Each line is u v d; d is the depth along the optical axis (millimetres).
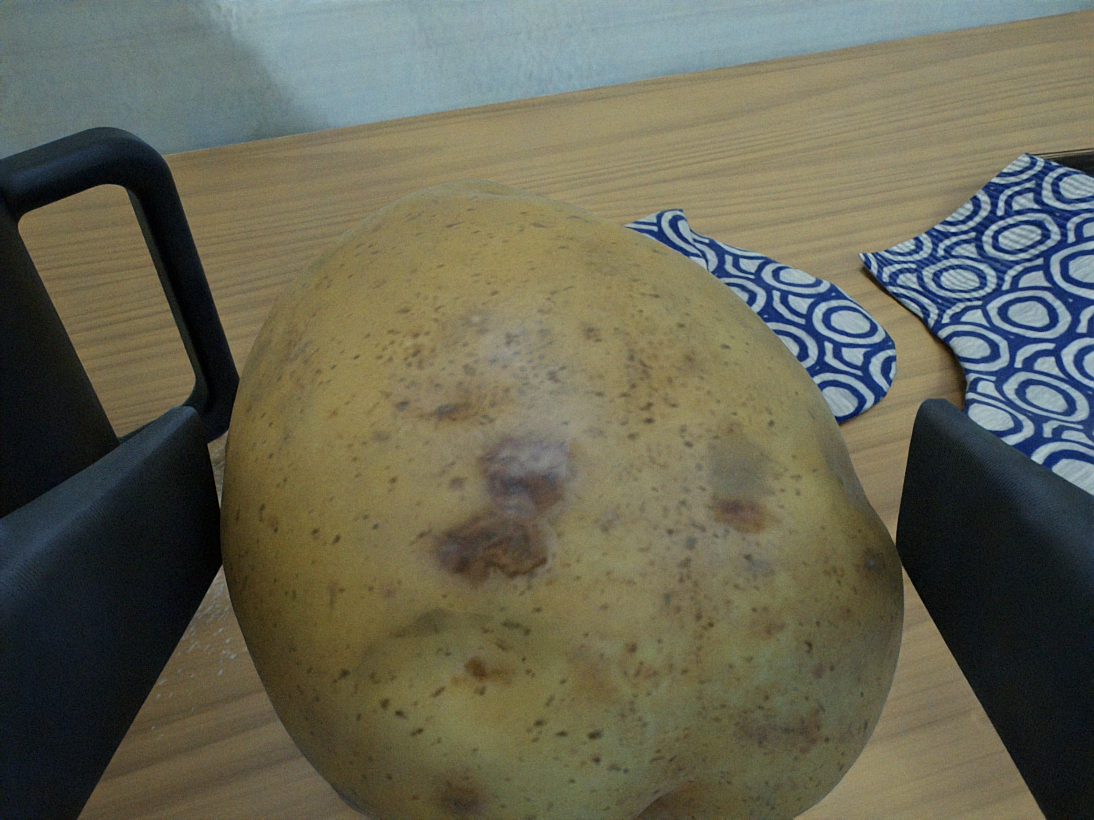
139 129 360
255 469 93
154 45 342
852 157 335
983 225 288
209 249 301
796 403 93
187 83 354
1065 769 70
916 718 178
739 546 82
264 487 91
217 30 345
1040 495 77
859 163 331
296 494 87
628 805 86
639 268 93
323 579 84
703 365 88
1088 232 268
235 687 186
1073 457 208
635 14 388
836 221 304
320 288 100
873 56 397
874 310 270
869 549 91
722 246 291
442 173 333
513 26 376
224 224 312
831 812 165
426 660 81
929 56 395
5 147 349
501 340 86
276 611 88
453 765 81
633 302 89
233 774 173
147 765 175
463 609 80
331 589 83
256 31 349
